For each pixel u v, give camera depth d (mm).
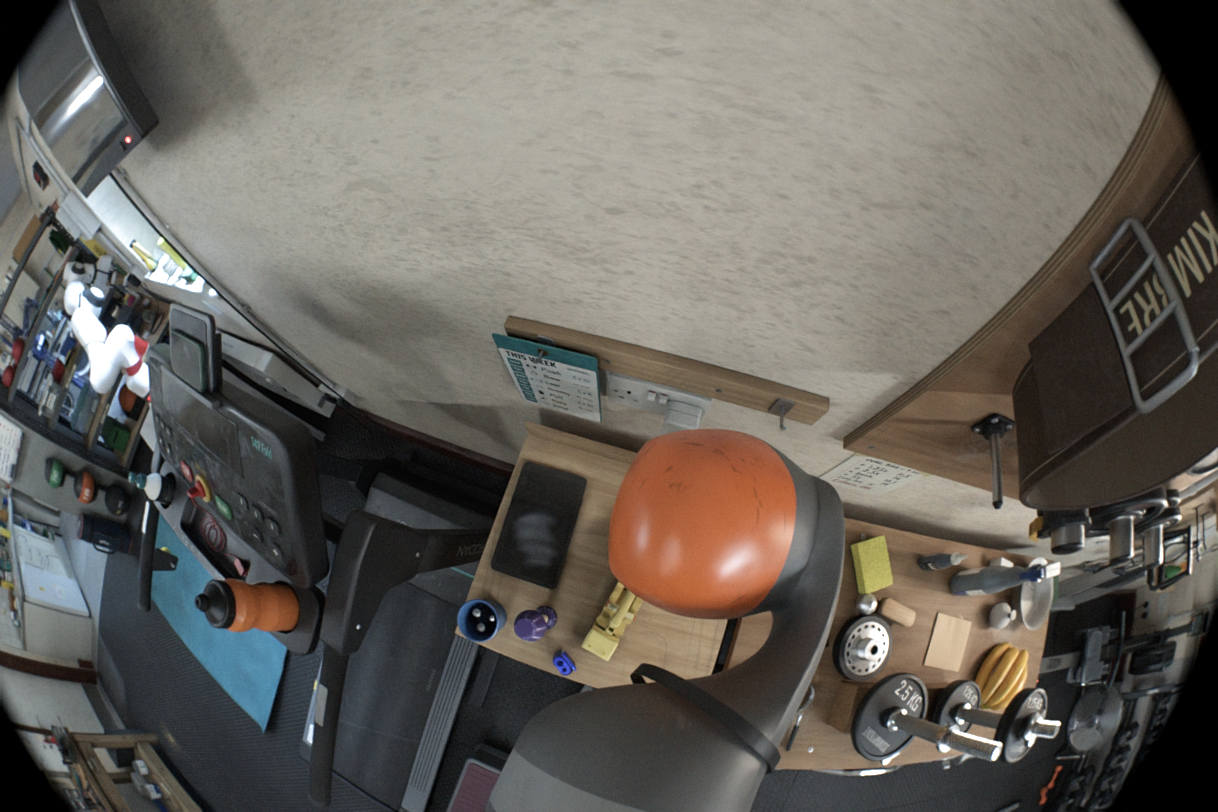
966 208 162
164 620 1284
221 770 907
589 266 363
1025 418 194
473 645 1214
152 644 1195
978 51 79
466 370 717
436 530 708
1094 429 108
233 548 504
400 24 172
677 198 263
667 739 127
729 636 1204
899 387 348
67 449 1033
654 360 449
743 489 198
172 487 524
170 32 120
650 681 555
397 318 604
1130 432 110
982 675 434
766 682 160
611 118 219
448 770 1100
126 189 368
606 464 719
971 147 129
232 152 303
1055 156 89
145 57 132
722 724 130
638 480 216
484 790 928
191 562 1455
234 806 797
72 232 516
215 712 1085
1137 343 65
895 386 349
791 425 507
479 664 1304
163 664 1150
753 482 202
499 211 329
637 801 105
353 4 153
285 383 1234
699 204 261
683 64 171
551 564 642
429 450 1687
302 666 1271
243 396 414
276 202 386
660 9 144
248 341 1266
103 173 163
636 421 675
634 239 314
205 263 655
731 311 353
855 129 164
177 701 1056
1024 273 167
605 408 667
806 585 204
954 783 738
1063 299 143
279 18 152
